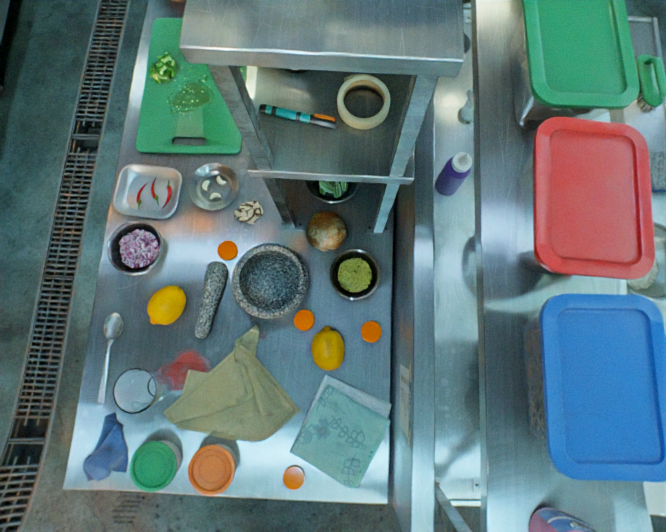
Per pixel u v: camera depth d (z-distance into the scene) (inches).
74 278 79.31
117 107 86.29
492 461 22.13
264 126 32.00
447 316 45.52
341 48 18.39
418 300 33.29
